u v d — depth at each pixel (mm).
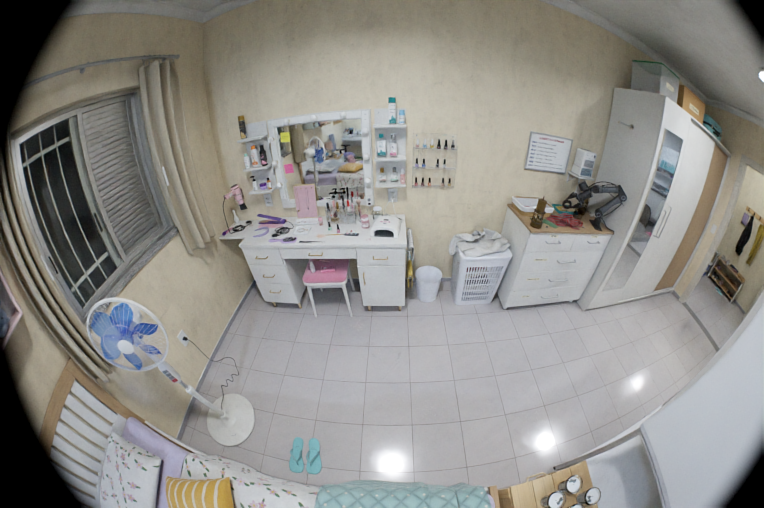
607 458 706
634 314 1846
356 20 1158
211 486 411
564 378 1437
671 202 1275
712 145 890
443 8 1115
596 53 1162
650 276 1773
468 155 1732
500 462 1008
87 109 356
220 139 1544
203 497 347
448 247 2204
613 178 1556
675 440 270
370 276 1791
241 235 1745
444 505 522
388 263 1725
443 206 1973
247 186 1801
